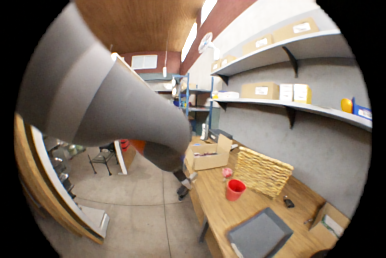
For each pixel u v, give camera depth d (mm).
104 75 64
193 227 880
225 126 1401
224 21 959
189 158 796
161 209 1094
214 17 1166
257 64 658
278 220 253
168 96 13888
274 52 395
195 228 868
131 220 831
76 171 1245
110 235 535
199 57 2227
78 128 57
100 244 367
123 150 1566
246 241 227
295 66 365
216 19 1131
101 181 1293
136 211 979
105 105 74
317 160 302
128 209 972
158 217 968
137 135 115
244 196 479
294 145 484
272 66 563
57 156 840
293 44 234
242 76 949
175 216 1017
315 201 240
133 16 1597
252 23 559
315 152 322
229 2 659
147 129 121
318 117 299
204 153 889
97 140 82
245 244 215
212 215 381
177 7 1581
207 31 1569
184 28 2786
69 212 301
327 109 165
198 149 922
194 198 1114
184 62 4205
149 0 1097
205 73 1967
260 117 799
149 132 125
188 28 2789
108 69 67
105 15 1001
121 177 1544
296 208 289
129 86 96
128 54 4224
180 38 3542
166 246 619
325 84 207
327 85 195
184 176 352
